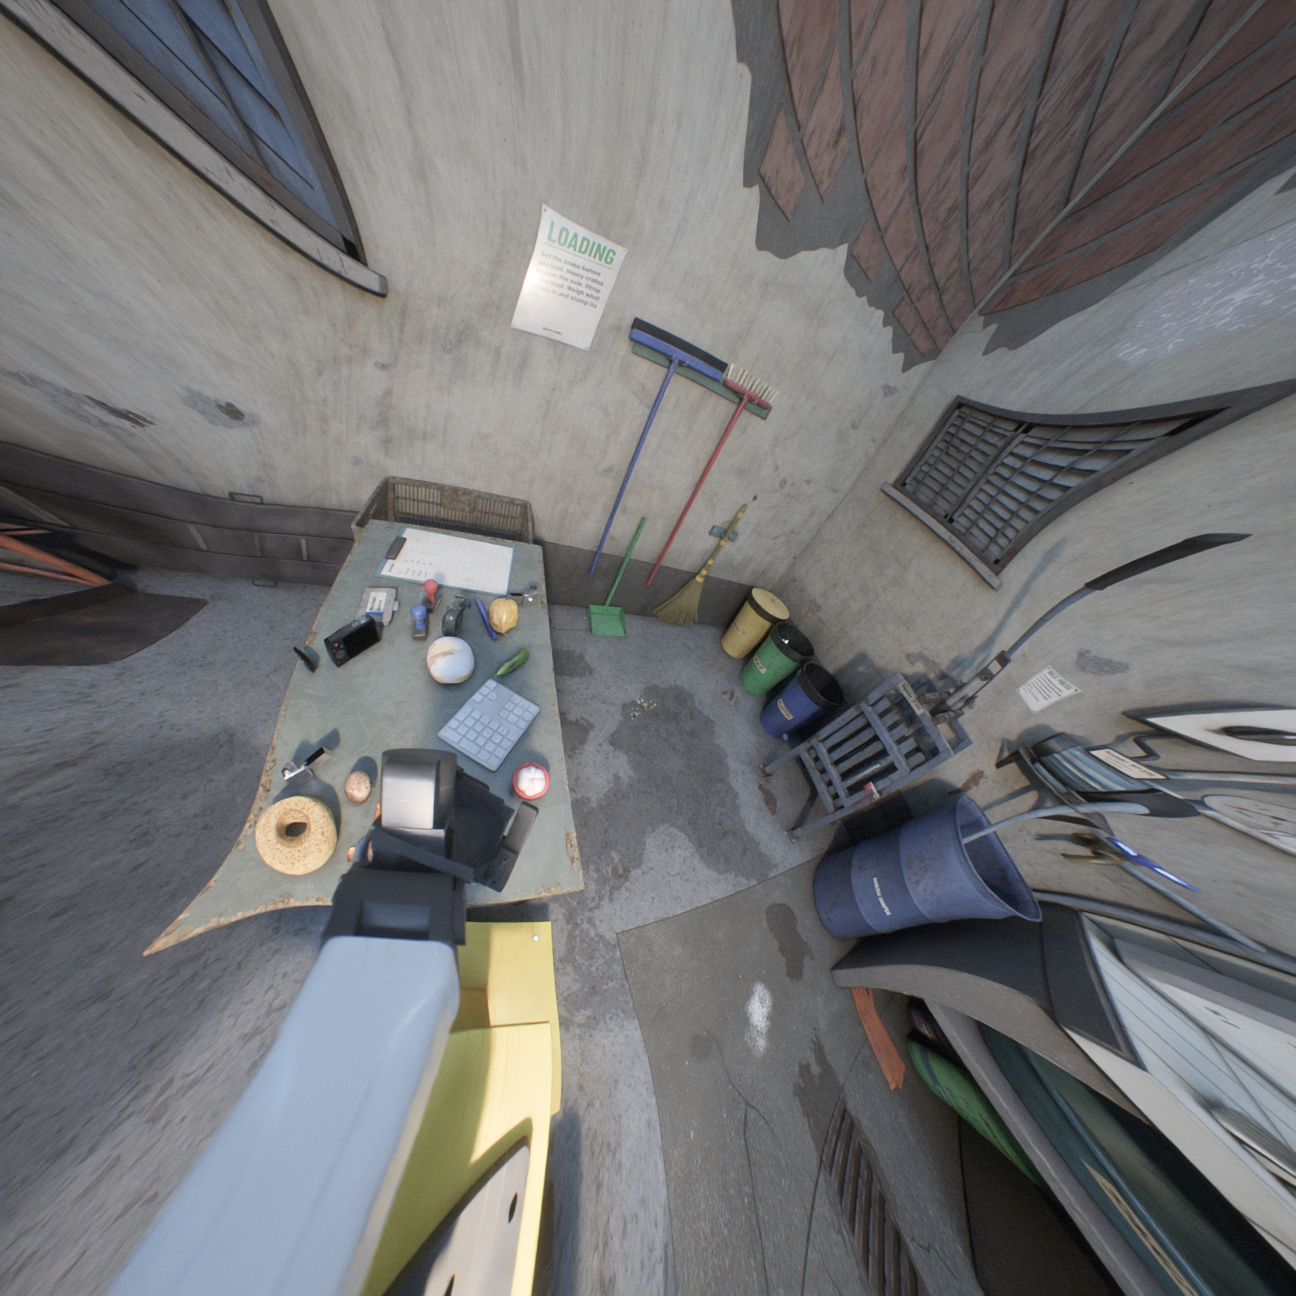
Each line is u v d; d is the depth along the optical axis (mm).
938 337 1147
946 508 1313
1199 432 734
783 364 1236
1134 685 755
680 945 1033
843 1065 837
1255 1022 646
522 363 1059
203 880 616
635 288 932
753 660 2125
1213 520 722
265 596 1213
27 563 880
